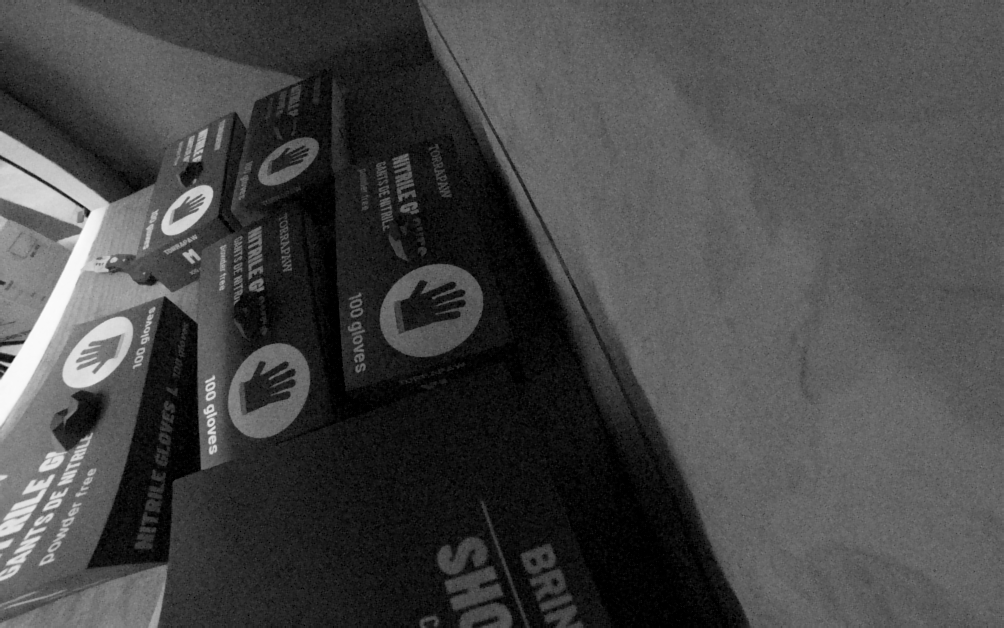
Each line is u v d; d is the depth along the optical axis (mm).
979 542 59
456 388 225
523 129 284
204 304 395
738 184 89
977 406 51
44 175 608
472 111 498
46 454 334
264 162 499
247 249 422
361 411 381
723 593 179
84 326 412
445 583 177
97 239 617
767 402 105
